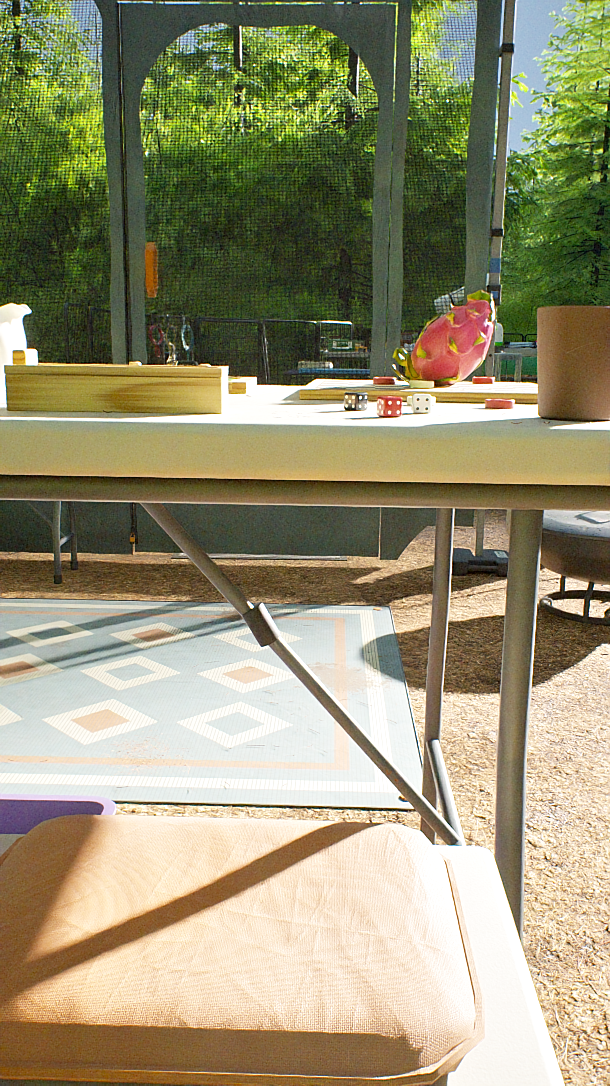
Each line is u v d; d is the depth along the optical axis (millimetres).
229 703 2094
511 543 743
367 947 524
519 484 707
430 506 713
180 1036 462
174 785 1705
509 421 719
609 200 18028
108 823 652
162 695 2136
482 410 841
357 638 2575
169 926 543
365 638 2577
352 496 707
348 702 2110
